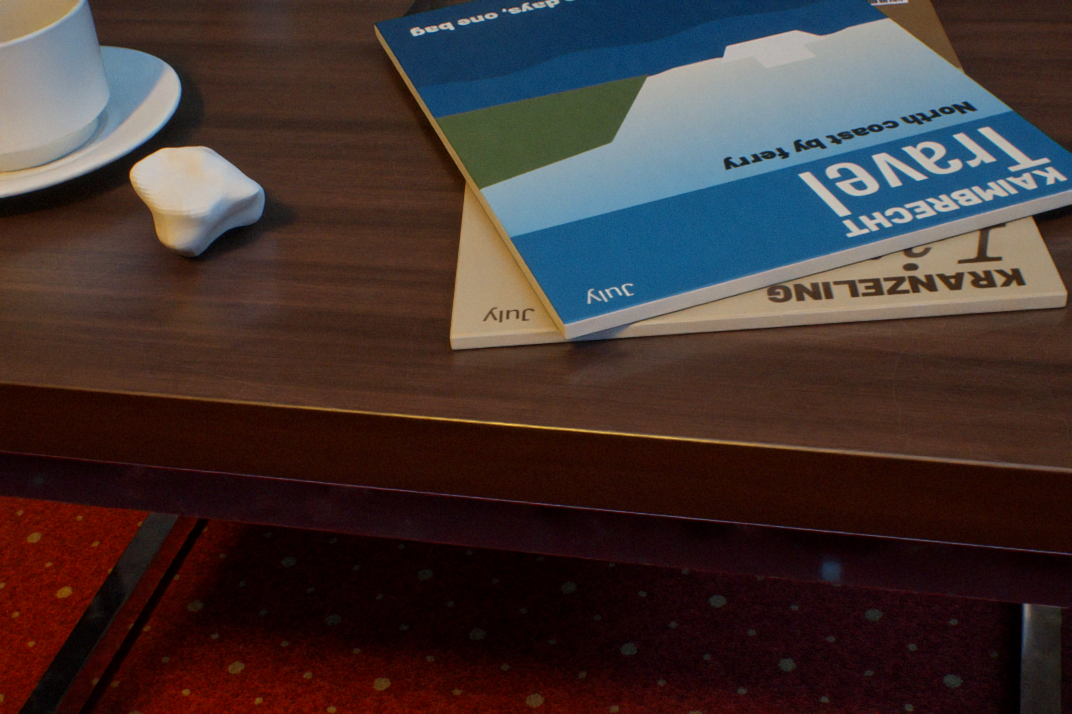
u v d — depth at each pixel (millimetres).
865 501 490
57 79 659
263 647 1059
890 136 609
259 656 1052
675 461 500
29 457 582
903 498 486
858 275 547
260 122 705
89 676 1026
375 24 747
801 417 497
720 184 592
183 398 540
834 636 1015
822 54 673
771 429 494
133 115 701
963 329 526
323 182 654
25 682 1054
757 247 554
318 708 1009
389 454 531
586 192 597
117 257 621
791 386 510
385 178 651
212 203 593
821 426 492
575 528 532
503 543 545
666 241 563
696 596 1057
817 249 549
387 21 748
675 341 537
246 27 795
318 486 552
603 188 598
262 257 609
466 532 547
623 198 591
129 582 1079
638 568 1085
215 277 601
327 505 556
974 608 1022
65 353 569
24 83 650
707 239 561
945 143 601
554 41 710
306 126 697
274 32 786
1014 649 990
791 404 503
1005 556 492
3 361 569
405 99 709
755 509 504
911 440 482
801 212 570
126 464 571
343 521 559
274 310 578
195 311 583
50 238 639
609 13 729
